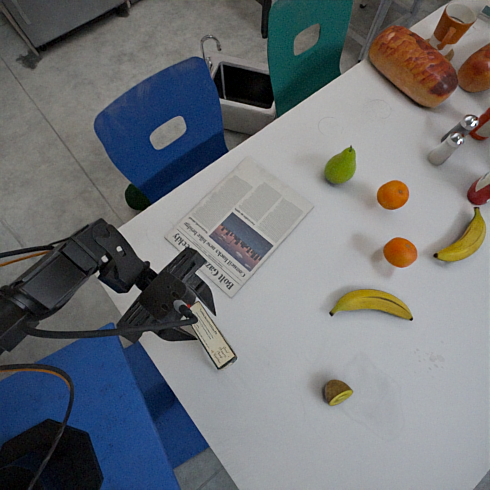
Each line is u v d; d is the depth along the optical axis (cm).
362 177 65.9
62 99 168.0
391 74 71.6
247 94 161.4
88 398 52.4
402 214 62.9
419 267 59.1
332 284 58.2
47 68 175.8
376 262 59.6
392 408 51.1
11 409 51.9
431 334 55.0
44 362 54.4
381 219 62.5
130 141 74.9
